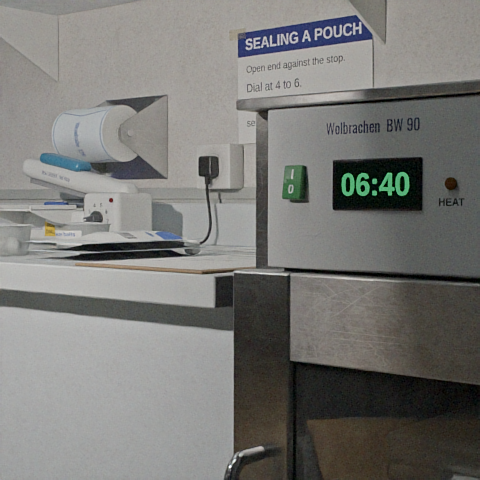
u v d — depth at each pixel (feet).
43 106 7.693
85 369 4.557
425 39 5.576
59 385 4.676
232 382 3.996
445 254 3.076
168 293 3.982
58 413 4.687
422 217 3.123
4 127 8.008
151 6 6.925
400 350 3.164
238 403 3.599
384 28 5.722
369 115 3.236
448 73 5.492
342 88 5.920
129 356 4.370
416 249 3.140
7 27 7.213
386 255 3.210
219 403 4.044
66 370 4.641
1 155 8.043
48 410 4.733
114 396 4.439
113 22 7.171
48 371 4.724
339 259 3.326
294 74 6.142
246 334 3.566
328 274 3.372
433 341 3.088
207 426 4.089
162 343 4.239
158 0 6.880
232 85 6.479
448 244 3.068
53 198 7.627
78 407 4.595
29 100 7.798
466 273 3.032
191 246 5.297
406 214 3.159
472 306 3.001
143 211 6.171
